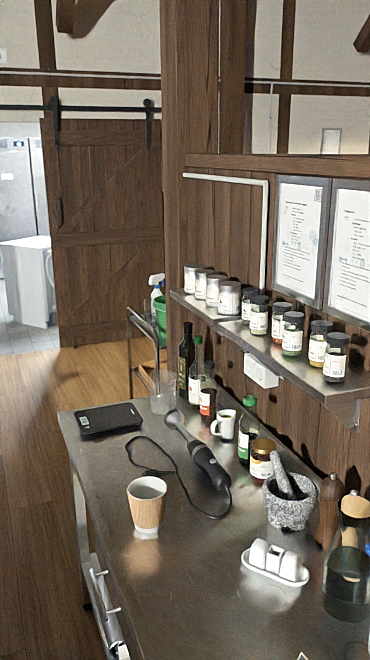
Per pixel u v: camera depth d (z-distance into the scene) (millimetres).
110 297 5179
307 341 1445
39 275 5577
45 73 4416
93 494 1500
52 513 2824
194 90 2053
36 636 2109
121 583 1191
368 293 1207
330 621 1090
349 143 5676
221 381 2075
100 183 4821
